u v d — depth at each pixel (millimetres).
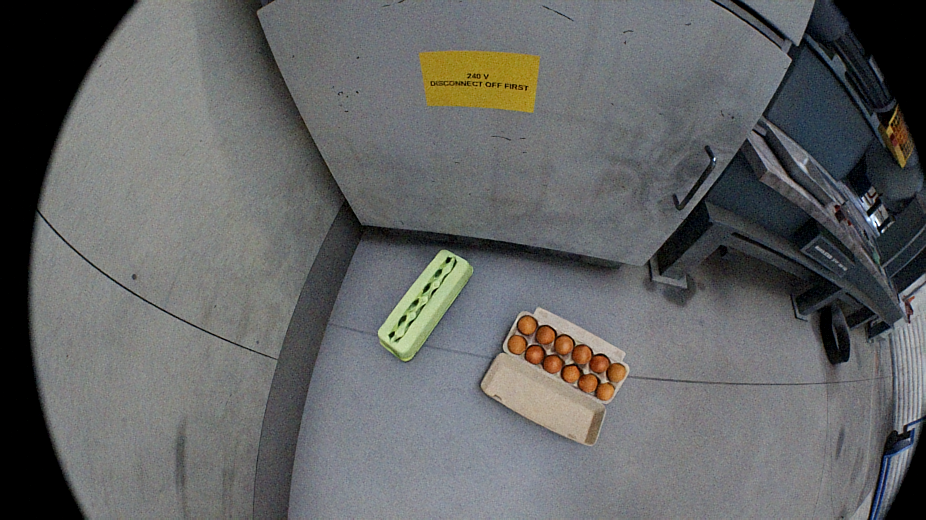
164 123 135
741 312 685
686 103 243
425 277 663
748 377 596
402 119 373
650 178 384
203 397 286
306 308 589
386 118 372
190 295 263
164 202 184
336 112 358
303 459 540
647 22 167
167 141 154
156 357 194
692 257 605
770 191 356
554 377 605
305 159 476
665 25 160
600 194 451
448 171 472
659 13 149
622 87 261
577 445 566
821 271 401
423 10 205
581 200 477
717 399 581
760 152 281
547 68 266
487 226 609
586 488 522
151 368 182
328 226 625
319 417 588
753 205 412
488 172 460
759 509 402
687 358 636
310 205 537
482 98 325
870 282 301
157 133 130
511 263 756
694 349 645
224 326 343
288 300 520
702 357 634
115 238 109
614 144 348
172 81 110
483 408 607
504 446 571
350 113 362
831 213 247
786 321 661
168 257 212
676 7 132
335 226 655
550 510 504
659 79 230
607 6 167
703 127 263
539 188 473
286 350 525
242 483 341
